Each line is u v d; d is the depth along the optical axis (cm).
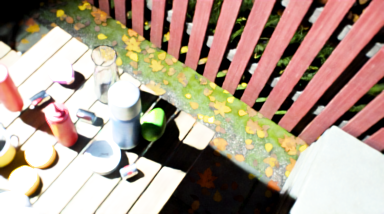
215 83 210.1
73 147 108.7
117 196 104.4
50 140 108.7
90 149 105.6
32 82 115.7
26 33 207.7
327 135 167.2
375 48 132.5
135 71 206.5
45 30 210.2
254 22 153.3
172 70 210.0
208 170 187.6
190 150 113.2
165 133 114.5
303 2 132.8
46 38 123.2
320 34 138.8
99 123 113.0
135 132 101.5
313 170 156.2
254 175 189.8
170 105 118.8
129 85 90.1
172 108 118.5
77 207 101.7
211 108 202.9
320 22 134.9
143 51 212.8
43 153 103.2
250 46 165.2
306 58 151.6
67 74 113.3
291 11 138.7
